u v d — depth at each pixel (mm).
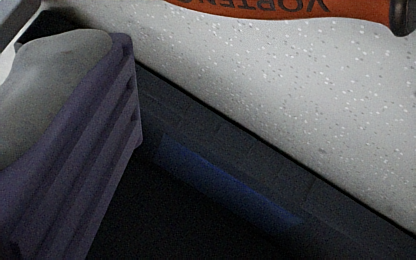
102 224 272
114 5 199
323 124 190
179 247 275
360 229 220
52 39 64
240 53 181
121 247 270
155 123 226
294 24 153
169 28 192
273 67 178
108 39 65
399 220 221
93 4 207
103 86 59
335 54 154
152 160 271
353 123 179
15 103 52
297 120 198
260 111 208
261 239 283
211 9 121
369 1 101
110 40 65
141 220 276
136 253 270
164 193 282
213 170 236
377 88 157
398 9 97
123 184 280
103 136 60
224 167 226
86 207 56
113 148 62
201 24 179
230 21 169
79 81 57
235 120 226
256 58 179
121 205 276
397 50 138
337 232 220
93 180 56
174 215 279
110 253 268
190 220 280
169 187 283
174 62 212
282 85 184
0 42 210
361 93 163
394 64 144
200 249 276
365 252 222
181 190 284
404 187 196
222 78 202
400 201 206
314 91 176
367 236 219
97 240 269
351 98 168
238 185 235
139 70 224
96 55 61
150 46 211
